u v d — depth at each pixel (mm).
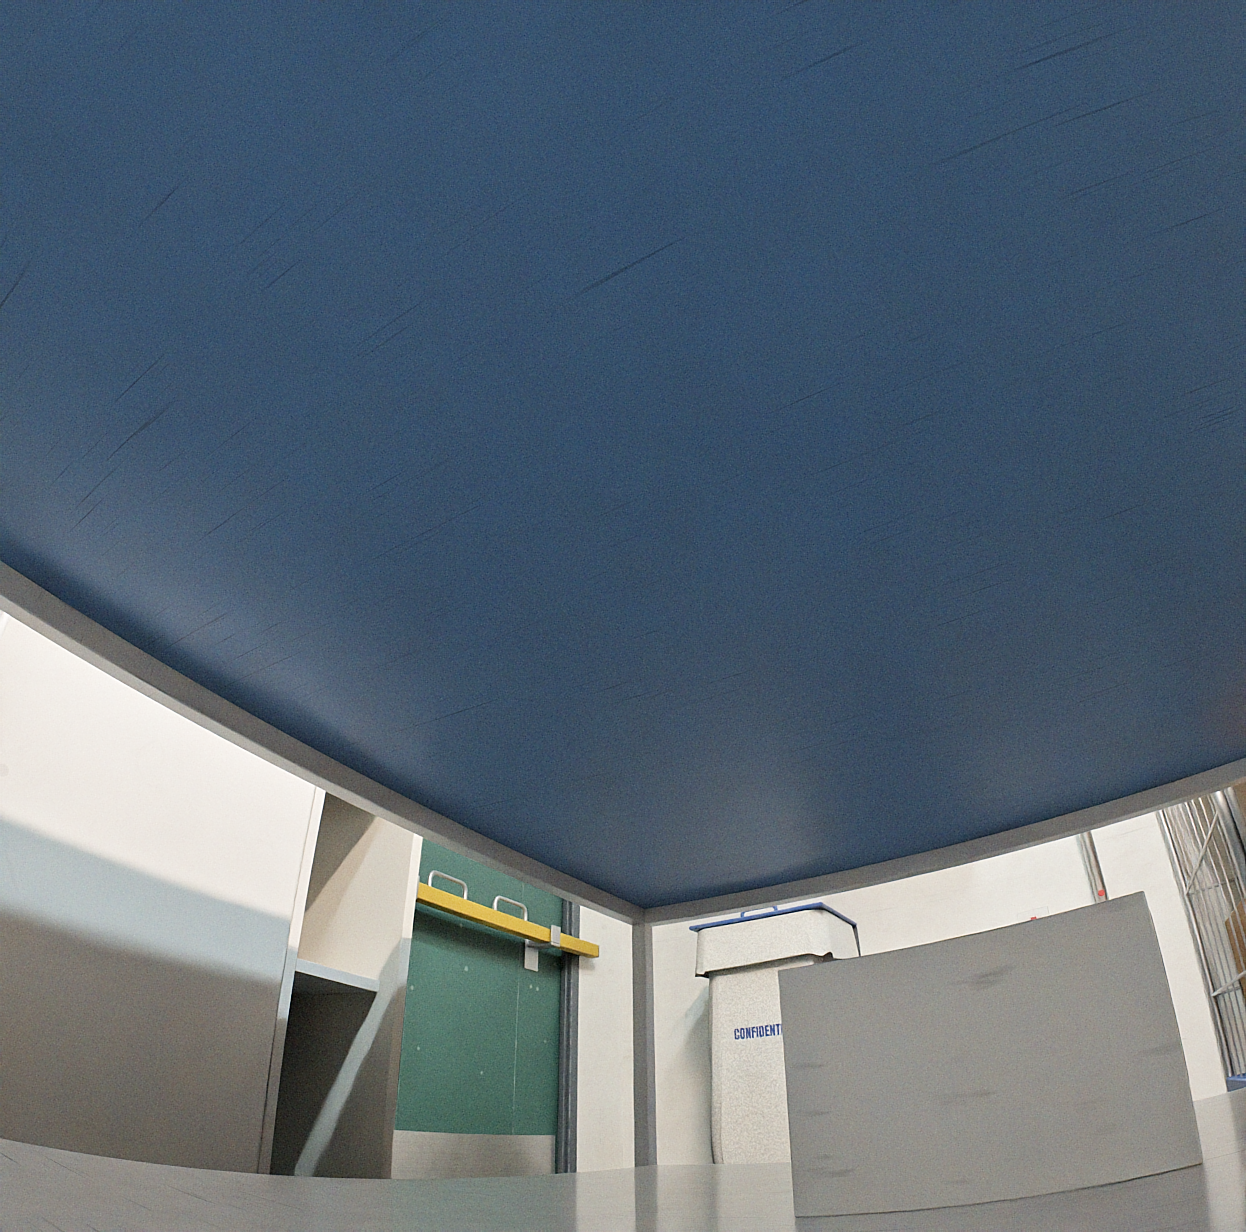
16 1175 302
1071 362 439
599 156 347
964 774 940
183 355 429
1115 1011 432
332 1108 973
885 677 741
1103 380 448
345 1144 926
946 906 1974
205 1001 788
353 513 550
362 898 1170
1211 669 750
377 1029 1011
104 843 754
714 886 1292
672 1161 1971
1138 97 300
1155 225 357
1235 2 249
